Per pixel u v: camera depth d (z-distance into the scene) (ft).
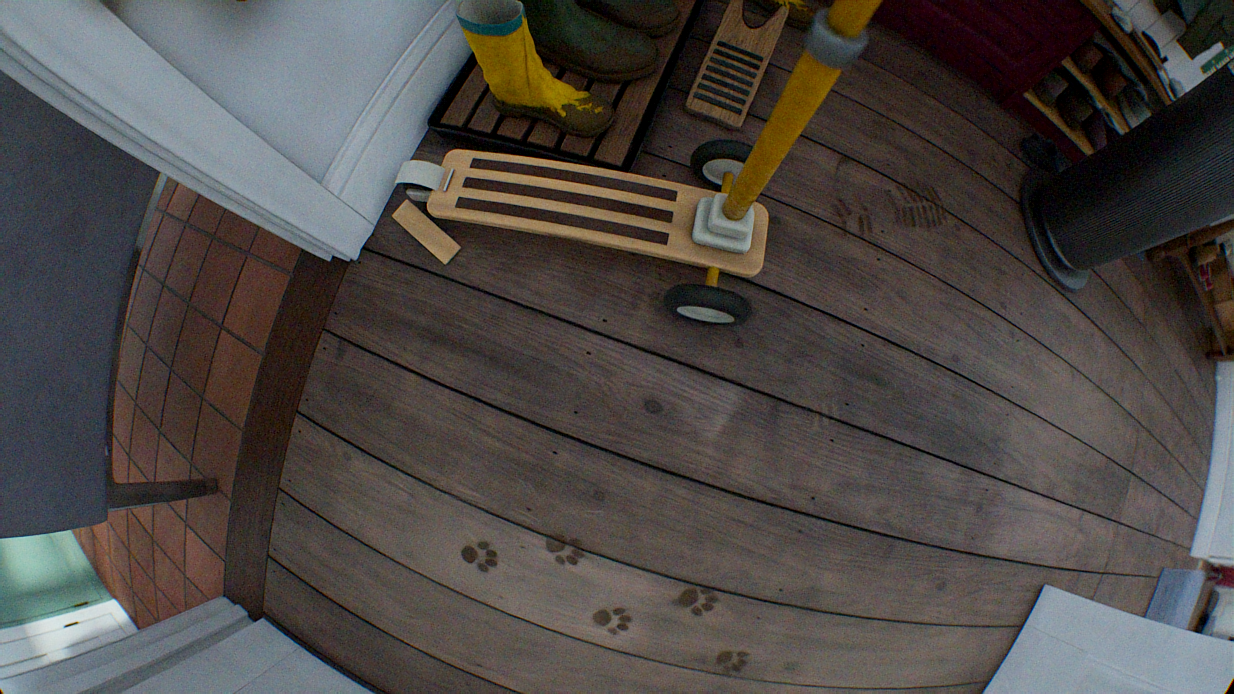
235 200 1.295
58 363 0.741
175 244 2.202
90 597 1.426
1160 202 0.952
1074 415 1.988
